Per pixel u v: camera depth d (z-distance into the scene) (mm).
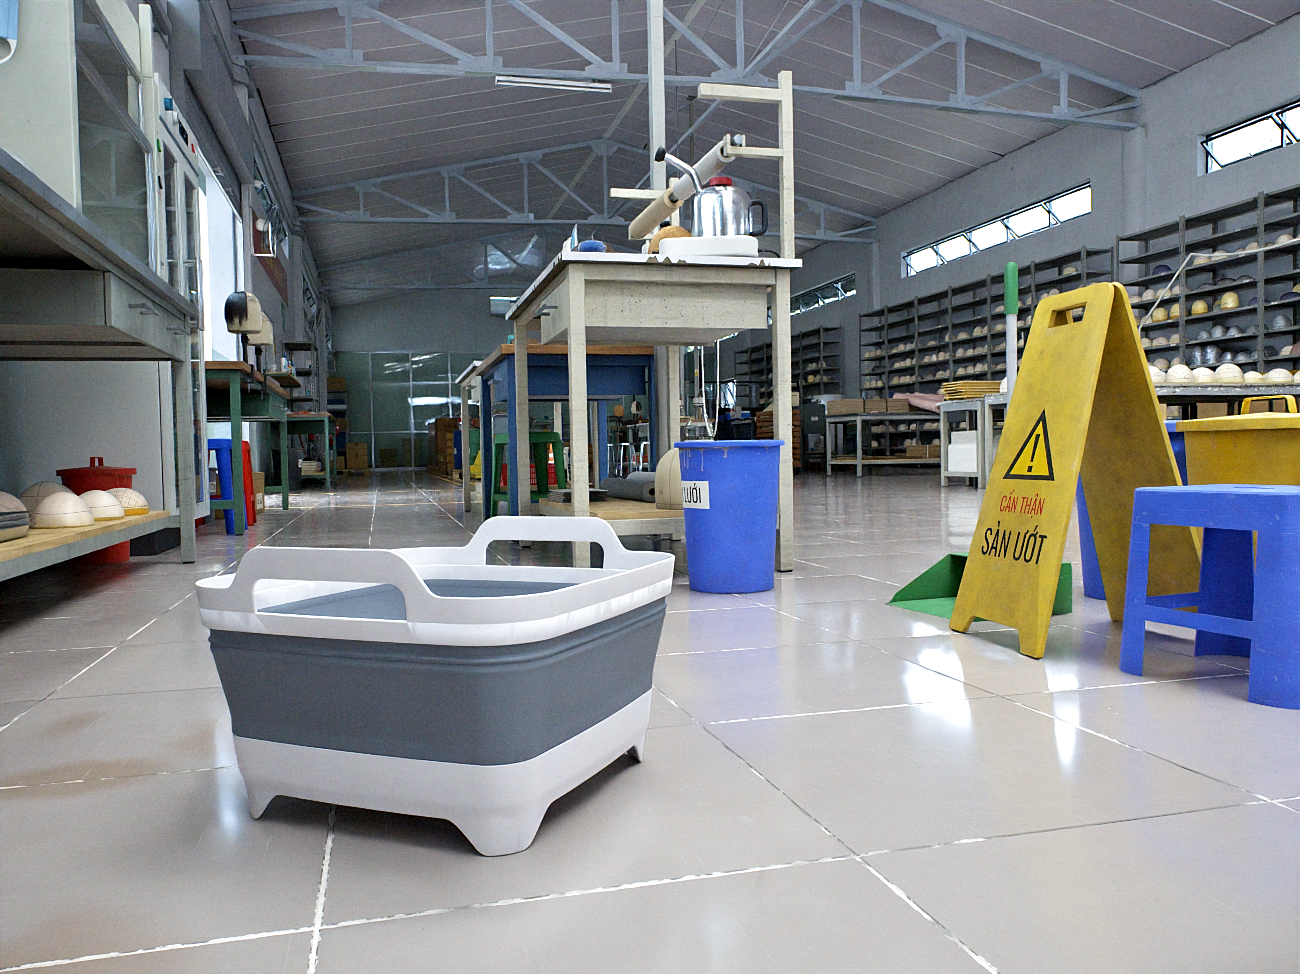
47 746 1195
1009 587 1686
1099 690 1367
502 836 839
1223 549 1560
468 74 10363
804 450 15134
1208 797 948
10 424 3295
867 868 804
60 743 1207
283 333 14273
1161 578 1729
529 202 21373
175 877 811
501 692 812
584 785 1016
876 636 1791
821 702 1331
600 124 16734
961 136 14713
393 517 5642
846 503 6164
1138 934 686
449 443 16783
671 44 13619
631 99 15717
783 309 2723
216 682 1522
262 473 6433
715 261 2638
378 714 850
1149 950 664
